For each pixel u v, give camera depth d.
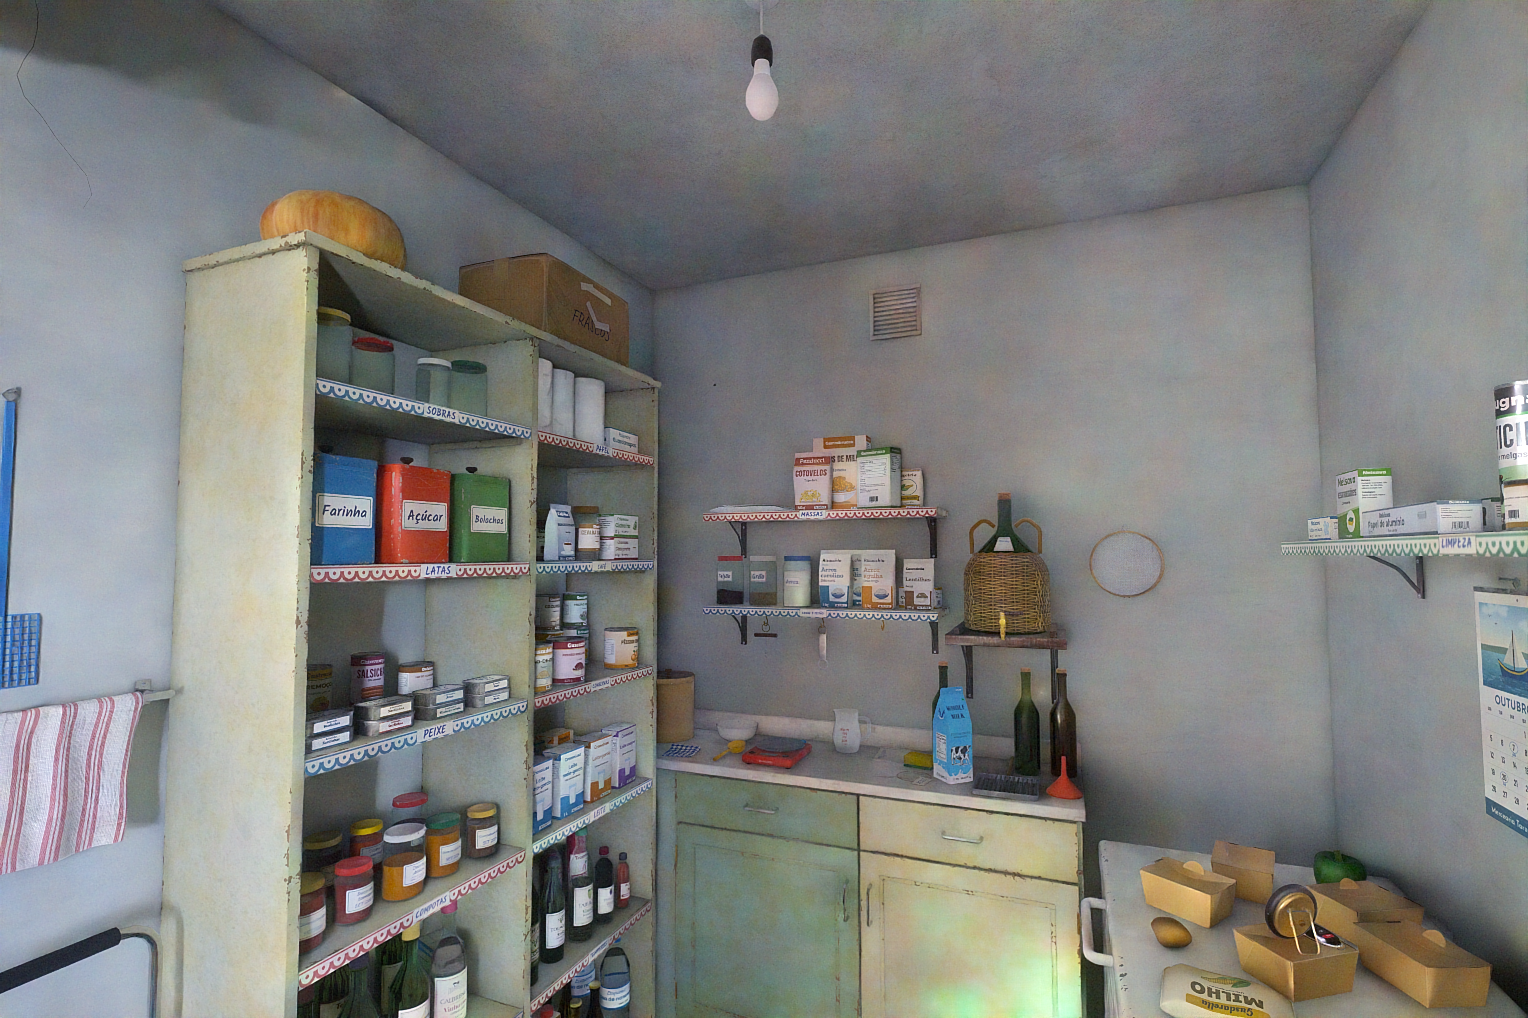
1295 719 2.018
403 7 1.391
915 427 2.464
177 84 1.325
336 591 1.594
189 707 1.264
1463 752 1.334
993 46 1.503
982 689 2.340
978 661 2.349
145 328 1.270
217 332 1.283
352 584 1.630
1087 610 2.233
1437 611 1.414
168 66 1.312
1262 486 2.074
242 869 1.191
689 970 2.228
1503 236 1.179
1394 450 1.577
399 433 1.652
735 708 2.669
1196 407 2.147
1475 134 1.249
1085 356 2.270
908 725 2.425
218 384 1.275
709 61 1.546
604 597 2.270
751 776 2.178
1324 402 1.979
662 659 2.796
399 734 1.350
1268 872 1.392
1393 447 1.581
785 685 2.599
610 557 2.067
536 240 2.240
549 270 1.810
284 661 1.176
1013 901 1.880
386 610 1.711
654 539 2.215
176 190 1.320
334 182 1.612
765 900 2.144
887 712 2.454
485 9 1.396
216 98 1.387
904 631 2.445
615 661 2.097
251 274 1.255
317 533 1.249
